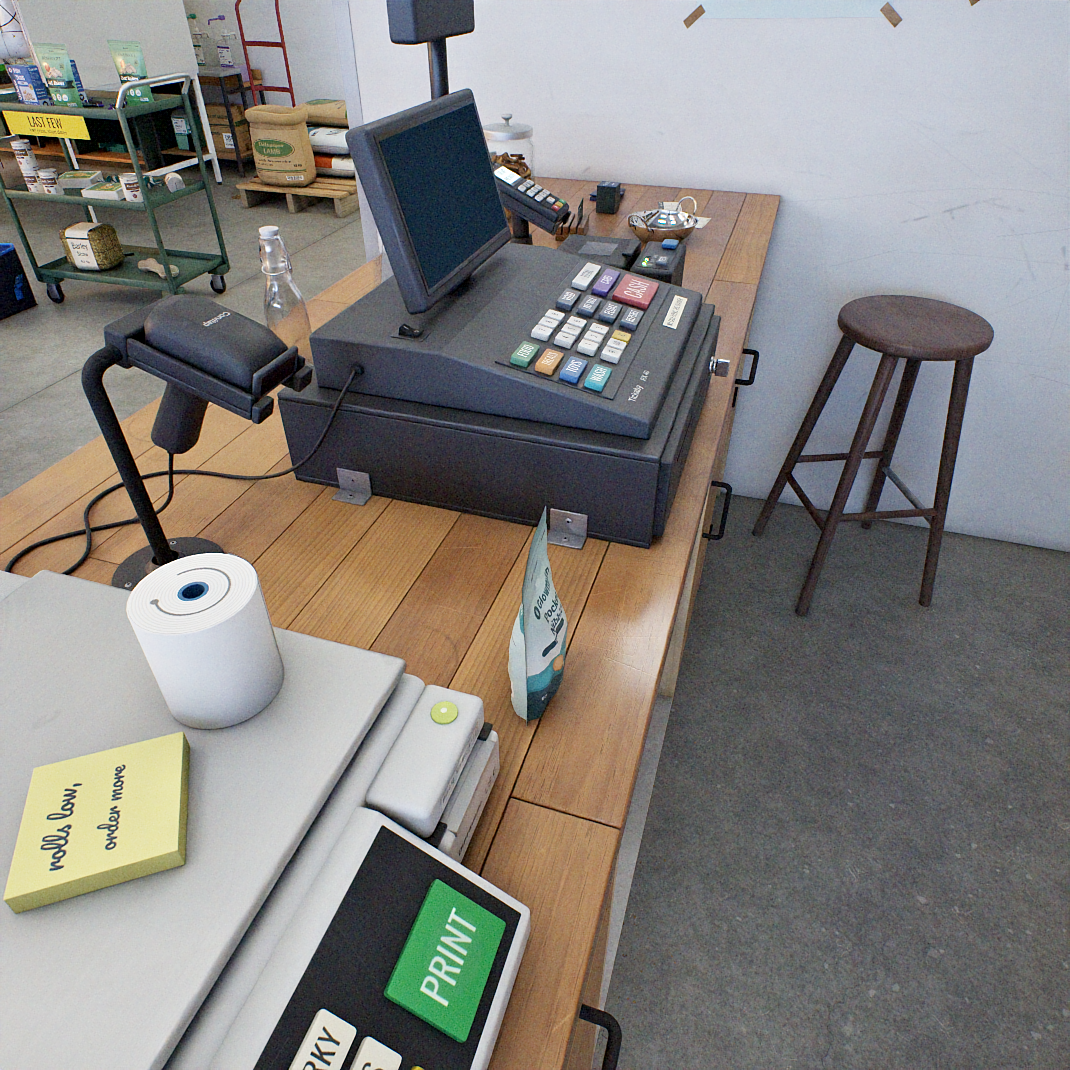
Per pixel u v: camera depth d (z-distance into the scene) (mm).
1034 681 1840
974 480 2196
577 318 841
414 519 816
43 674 488
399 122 741
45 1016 333
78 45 4427
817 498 2384
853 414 2192
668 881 1440
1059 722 1742
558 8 1840
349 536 792
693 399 826
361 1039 366
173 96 3418
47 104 3222
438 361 752
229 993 357
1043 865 1471
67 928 362
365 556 766
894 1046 1229
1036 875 1455
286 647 507
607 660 654
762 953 1339
